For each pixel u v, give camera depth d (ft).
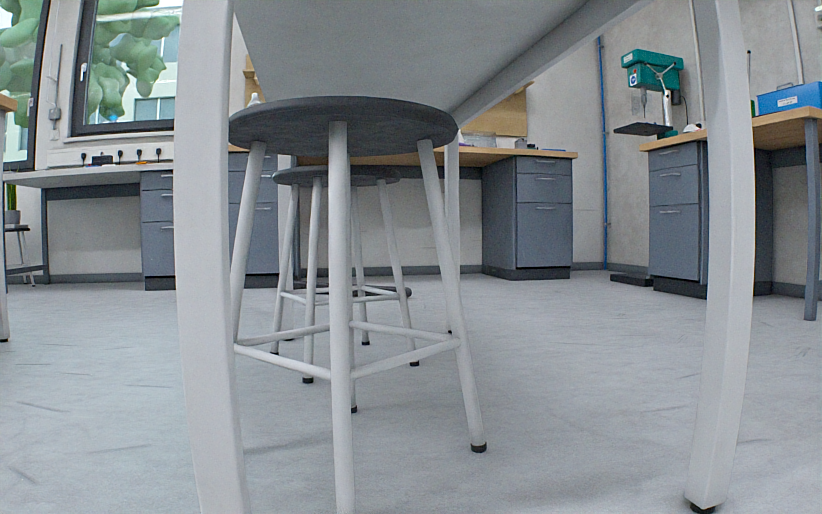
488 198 12.650
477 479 2.196
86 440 2.409
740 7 8.136
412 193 13.023
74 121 11.350
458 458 2.426
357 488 2.122
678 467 2.141
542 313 6.791
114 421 2.735
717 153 1.635
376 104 1.820
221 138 1.261
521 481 2.156
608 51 13.188
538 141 13.588
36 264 11.212
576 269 14.048
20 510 1.596
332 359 1.826
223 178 1.303
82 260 11.483
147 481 2.047
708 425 1.692
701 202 7.528
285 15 2.677
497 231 12.094
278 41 3.082
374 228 12.902
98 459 2.201
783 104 6.224
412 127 2.067
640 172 12.251
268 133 2.101
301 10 2.625
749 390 3.113
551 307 7.309
